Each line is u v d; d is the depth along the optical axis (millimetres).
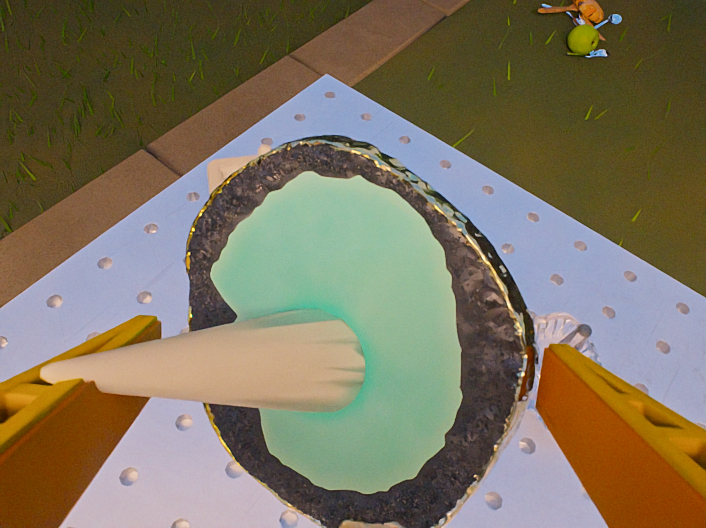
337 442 132
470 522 388
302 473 137
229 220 136
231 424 142
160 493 383
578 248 545
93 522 369
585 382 95
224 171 523
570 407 98
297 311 126
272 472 139
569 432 98
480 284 113
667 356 473
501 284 111
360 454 130
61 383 78
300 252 130
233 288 139
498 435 114
